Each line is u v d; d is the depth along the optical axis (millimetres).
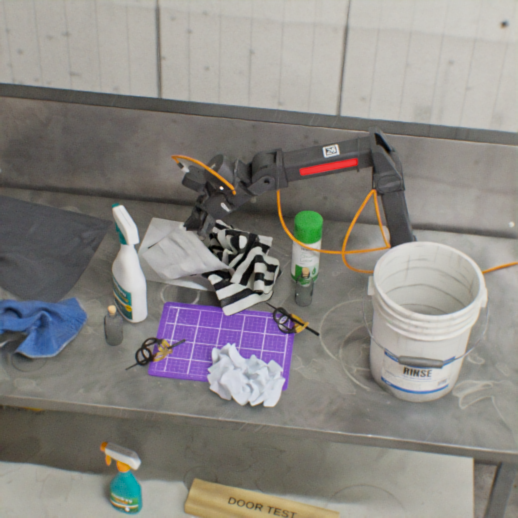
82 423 3386
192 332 2790
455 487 3269
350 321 2832
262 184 2617
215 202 2680
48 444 3332
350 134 2904
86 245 2985
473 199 2992
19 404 2668
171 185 3077
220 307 2848
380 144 2647
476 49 2707
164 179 3066
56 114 2969
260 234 3032
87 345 2758
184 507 3169
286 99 2858
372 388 2692
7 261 2920
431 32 2692
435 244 2625
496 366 2747
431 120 2849
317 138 2923
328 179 3004
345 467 3305
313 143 2935
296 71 2802
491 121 2831
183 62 2823
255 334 2791
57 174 3098
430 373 2600
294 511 3156
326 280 2925
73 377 2691
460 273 2629
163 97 2896
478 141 2871
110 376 2696
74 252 2967
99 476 3262
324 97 2841
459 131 2858
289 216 3083
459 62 2735
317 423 2619
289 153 2623
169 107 2911
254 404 2632
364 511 3207
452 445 2588
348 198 3037
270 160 2618
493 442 2597
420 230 3058
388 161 2572
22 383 2675
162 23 2759
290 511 3155
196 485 3204
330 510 3161
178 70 2839
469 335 2812
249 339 2779
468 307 2495
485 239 3042
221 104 2889
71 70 2876
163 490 3236
